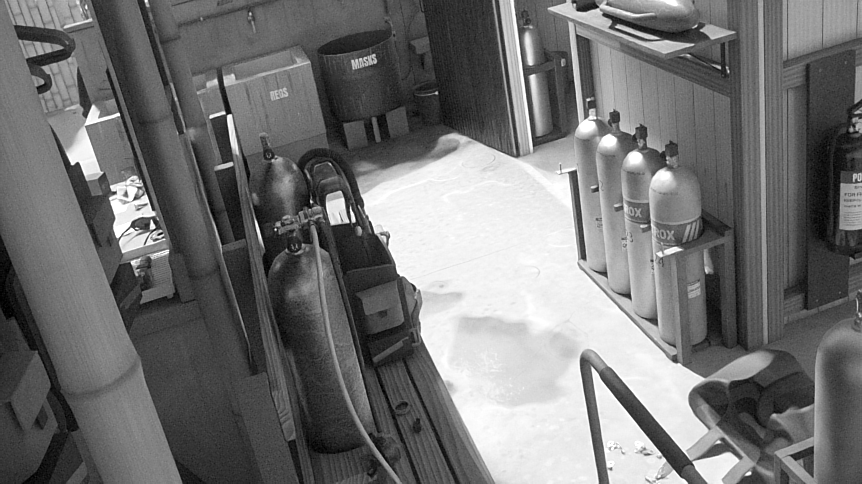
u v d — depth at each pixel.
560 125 5.388
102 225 1.724
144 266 2.574
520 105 5.152
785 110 2.889
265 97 5.624
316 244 1.884
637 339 3.352
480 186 5.004
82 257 0.875
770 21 2.674
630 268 3.380
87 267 0.882
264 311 2.002
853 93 2.838
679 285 3.011
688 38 2.712
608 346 3.351
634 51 3.405
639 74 3.554
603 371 1.620
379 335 2.695
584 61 3.994
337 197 5.320
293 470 1.777
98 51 5.832
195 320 2.550
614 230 3.484
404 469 2.268
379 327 2.658
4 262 1.475
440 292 4.002
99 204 1.746
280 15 6.067
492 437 3.018
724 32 2.689
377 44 6.212
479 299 3.872
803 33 2.801
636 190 3.179
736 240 3.010
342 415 2.095
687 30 2.792
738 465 2.613
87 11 10.375
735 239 3.015
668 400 2.997
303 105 5.710
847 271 3.111
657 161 3.149
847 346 1.712
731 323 3.137
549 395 3.159
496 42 4.996
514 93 5.114
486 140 5.543
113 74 2.243
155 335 2.533
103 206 1.748
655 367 3.174
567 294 3.753
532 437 2.974
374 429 2.189
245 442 2.527
